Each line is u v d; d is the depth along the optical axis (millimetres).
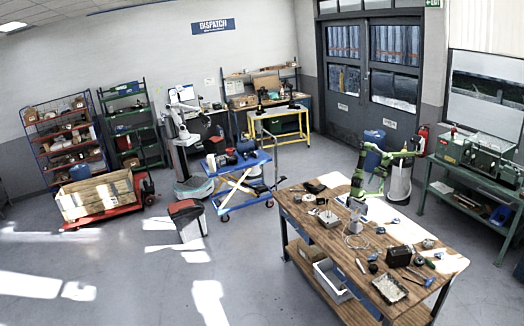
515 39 2186
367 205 1932
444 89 3268
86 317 2364
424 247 1812
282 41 5957
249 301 2553
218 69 5629
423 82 3451
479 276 2382
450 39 2913
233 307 2499
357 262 1772
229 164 3574
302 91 6524
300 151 5587
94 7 3834
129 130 4943
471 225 3079
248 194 4329
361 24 4326
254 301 2549
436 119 3427
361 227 2061
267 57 5961
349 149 5464
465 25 2672
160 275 2918
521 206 2102
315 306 2431
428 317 1918
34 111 3994
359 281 1641
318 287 2380
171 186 4771
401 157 3394
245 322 2339
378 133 4414
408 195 3606
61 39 4137
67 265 3059
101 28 4390
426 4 2959
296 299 2528
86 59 4476
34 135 4490
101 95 4798
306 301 2495
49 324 2231
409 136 4115
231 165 3542
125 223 3860
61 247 3385
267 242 3312
